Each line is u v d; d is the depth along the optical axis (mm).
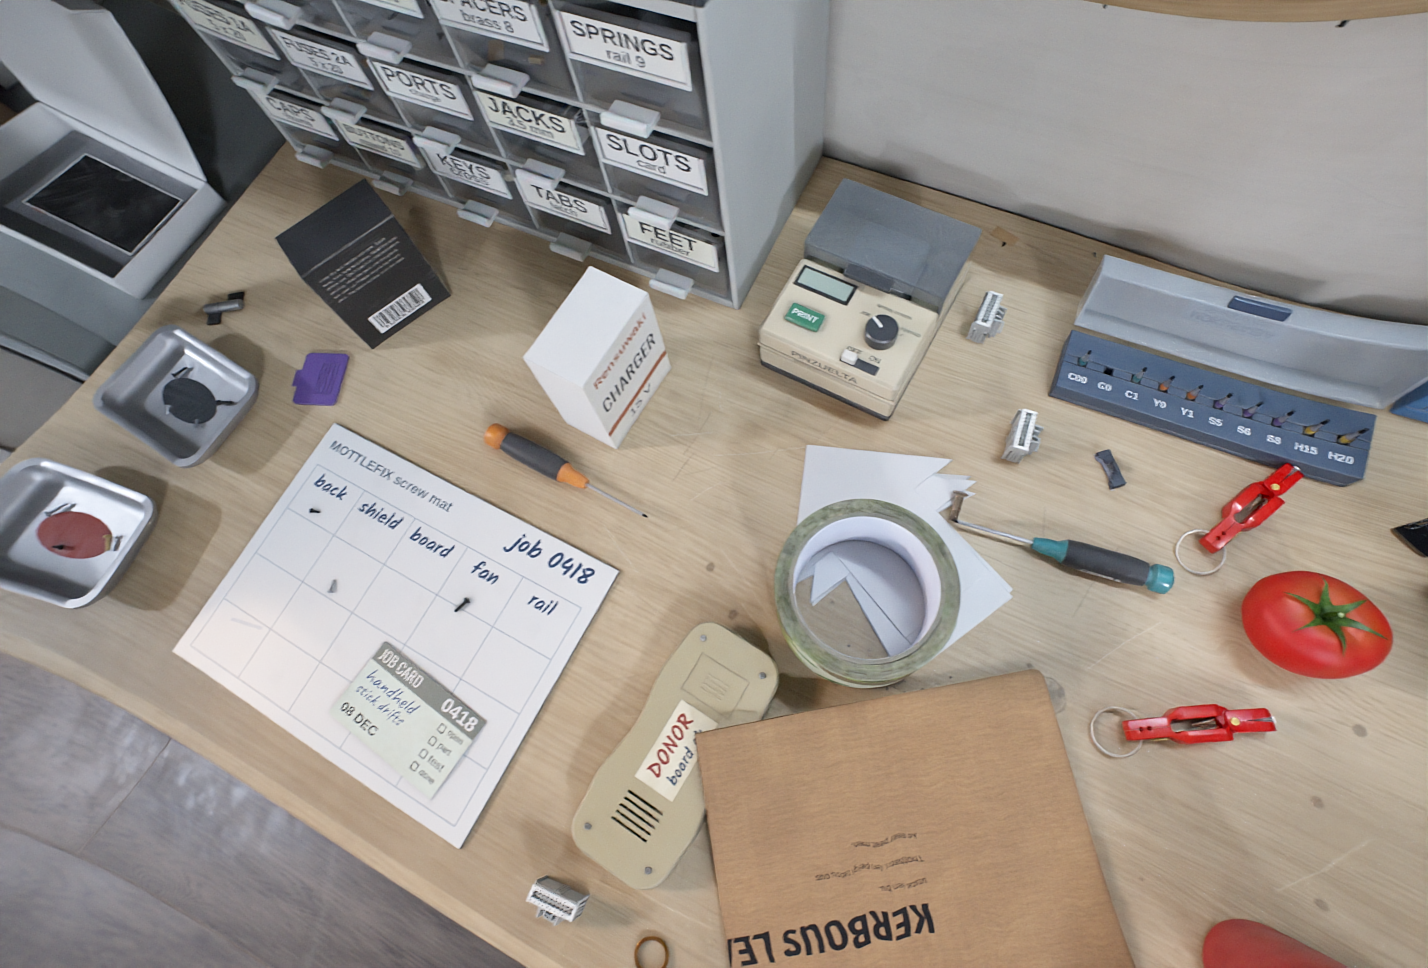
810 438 521
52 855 1358
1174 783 422
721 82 383
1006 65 469
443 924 1246
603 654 482
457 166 560
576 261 594
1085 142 492
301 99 649
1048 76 463
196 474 561
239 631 509
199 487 556
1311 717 428
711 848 436
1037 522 484
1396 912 399
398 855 451
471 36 453
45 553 539
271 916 1278
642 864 421
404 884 445
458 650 489
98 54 657
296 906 1279
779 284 568
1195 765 424
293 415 570
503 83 423
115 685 508
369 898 1272
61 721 1441
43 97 749
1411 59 395
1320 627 402
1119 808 421
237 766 480
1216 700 435
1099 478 490
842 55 520
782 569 433
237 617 513
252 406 566
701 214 494
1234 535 456
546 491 527
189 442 561
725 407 536
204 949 1274
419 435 553
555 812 451
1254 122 434
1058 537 479
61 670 516
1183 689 439
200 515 548
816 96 533
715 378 545
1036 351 527
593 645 485
